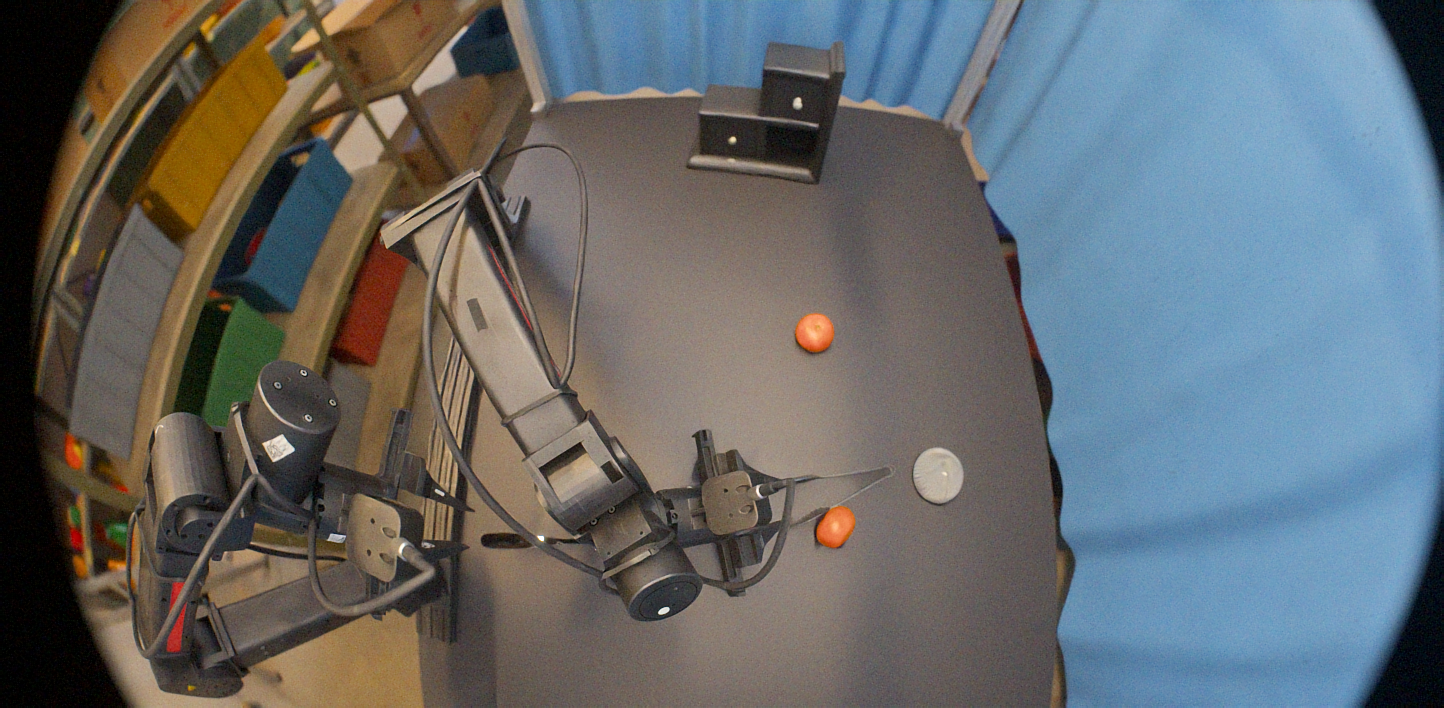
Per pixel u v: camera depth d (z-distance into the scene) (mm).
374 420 1150
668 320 620
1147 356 400
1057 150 553
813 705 425
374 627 975
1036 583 487
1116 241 441
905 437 570
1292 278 175
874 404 586
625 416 562
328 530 187
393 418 267
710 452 438
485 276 272
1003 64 666
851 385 596
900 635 464
